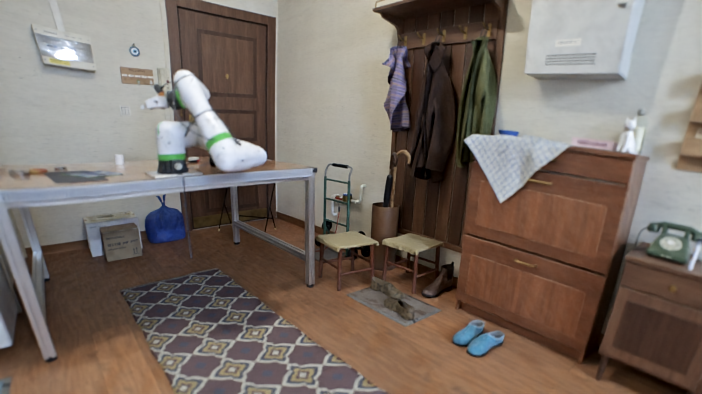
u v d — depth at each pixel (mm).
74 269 2525
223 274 2598
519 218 1856
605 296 1718
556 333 1836
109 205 3029
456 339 1903
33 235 2181
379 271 2854
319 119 3358
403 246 2461
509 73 1997
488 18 1984
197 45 3103
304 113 3508
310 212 2311
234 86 3466
